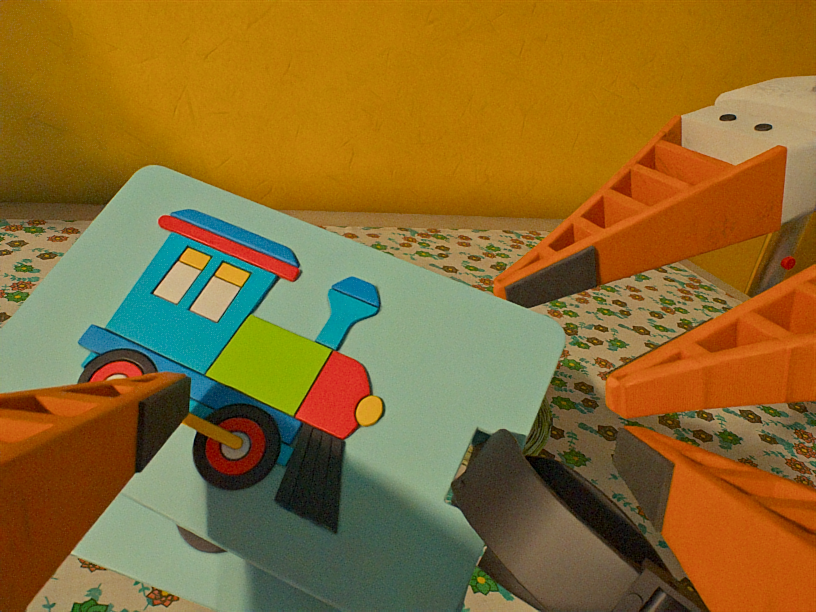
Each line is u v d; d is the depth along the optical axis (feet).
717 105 0.686
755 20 2.506
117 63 1.852
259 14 1.920
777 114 0.621
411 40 2.104
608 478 1.178
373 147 2.223
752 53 2.571
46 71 1.801
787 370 0.384
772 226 0.585
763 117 0.638
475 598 0.902
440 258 1.968
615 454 0.409
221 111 2.007
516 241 2.207
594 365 1.538
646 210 0.534
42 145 1.881
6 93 1.791
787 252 2.717
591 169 2.562
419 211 2.392
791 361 0.381
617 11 2.297
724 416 1.427
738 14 2.469
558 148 2.469
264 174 2.140
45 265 1.544
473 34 2.163
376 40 2.067
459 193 2.414
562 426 1.299
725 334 0.409
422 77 2.171
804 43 2.636
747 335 0.406
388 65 2.115
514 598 0.912
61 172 1.930
